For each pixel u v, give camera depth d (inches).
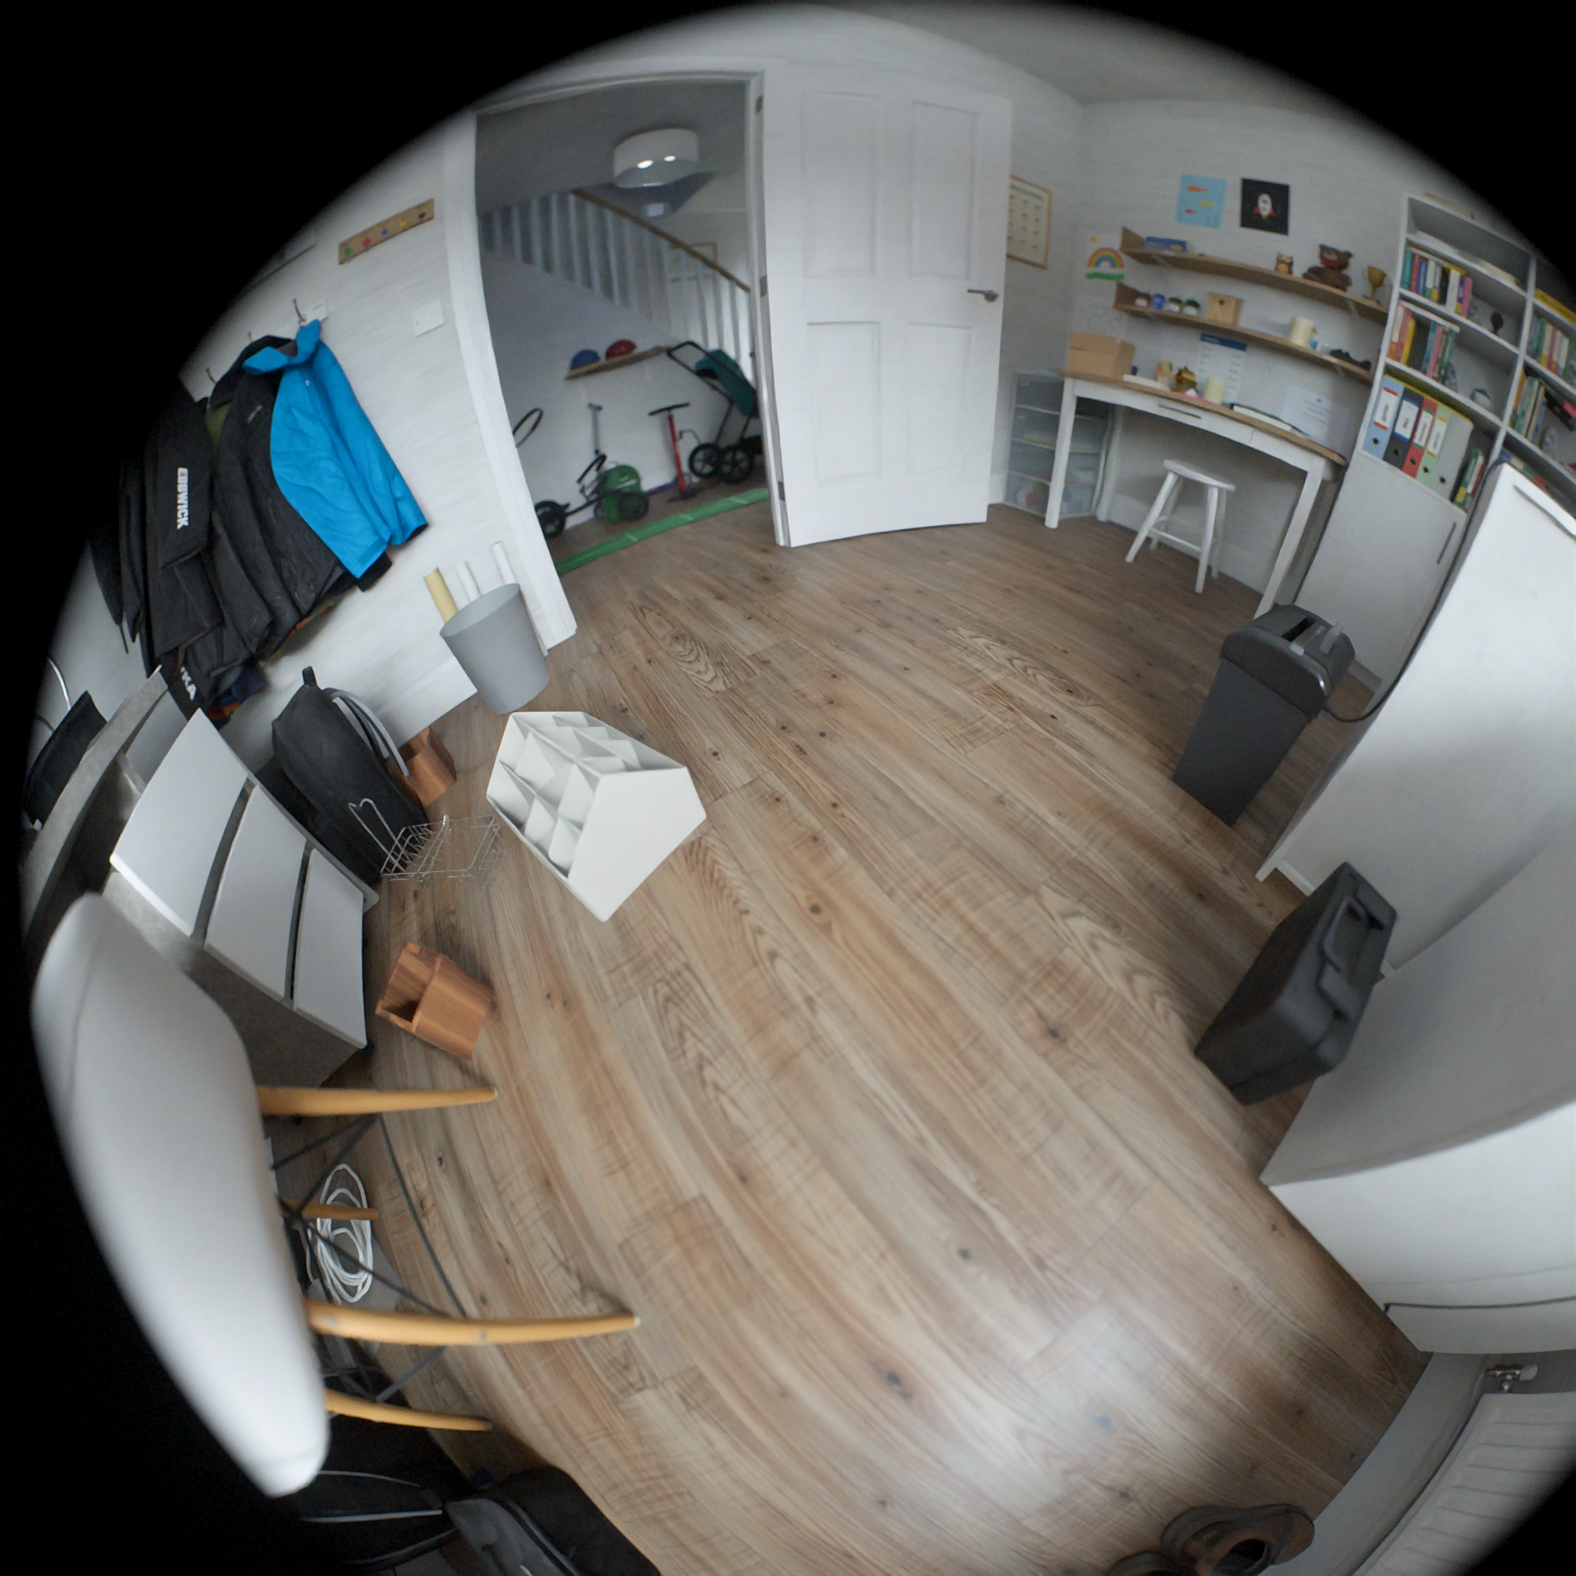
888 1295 18.21
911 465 58.82
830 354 40.97
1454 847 17.55
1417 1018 16.51
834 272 30.92
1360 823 22.79
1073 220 32.42
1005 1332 17.05
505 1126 21.06
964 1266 19.03
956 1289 18.39
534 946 27.69
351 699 22.08
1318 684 22.01
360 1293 11.42
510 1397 11.55
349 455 14.71
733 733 38.78
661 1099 23.09
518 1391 11.98
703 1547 8.09
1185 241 24.51
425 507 27.27
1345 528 39.58
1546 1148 5.16
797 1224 20.04
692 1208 20.06
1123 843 32.84
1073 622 50.55
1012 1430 13.86
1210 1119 22.48
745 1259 18.86
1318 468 33.86
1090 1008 26.37
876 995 26.81
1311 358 28.91
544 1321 11.87
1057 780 36.02
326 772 20.52
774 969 27.54
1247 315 31.58
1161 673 45.56
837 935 28.81
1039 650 46.47
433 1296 13.85
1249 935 28.80
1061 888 30.75
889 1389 15.38
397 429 18.26
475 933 27.96
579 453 78.09
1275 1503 7.37
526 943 27.78
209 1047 4.20
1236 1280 17.24
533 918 28.86
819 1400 14.87
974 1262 19.14
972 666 44.28
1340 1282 15.70
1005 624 49.35
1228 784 32.14
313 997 16.06
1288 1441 10.24
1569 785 9.66
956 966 27.81
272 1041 12.98
